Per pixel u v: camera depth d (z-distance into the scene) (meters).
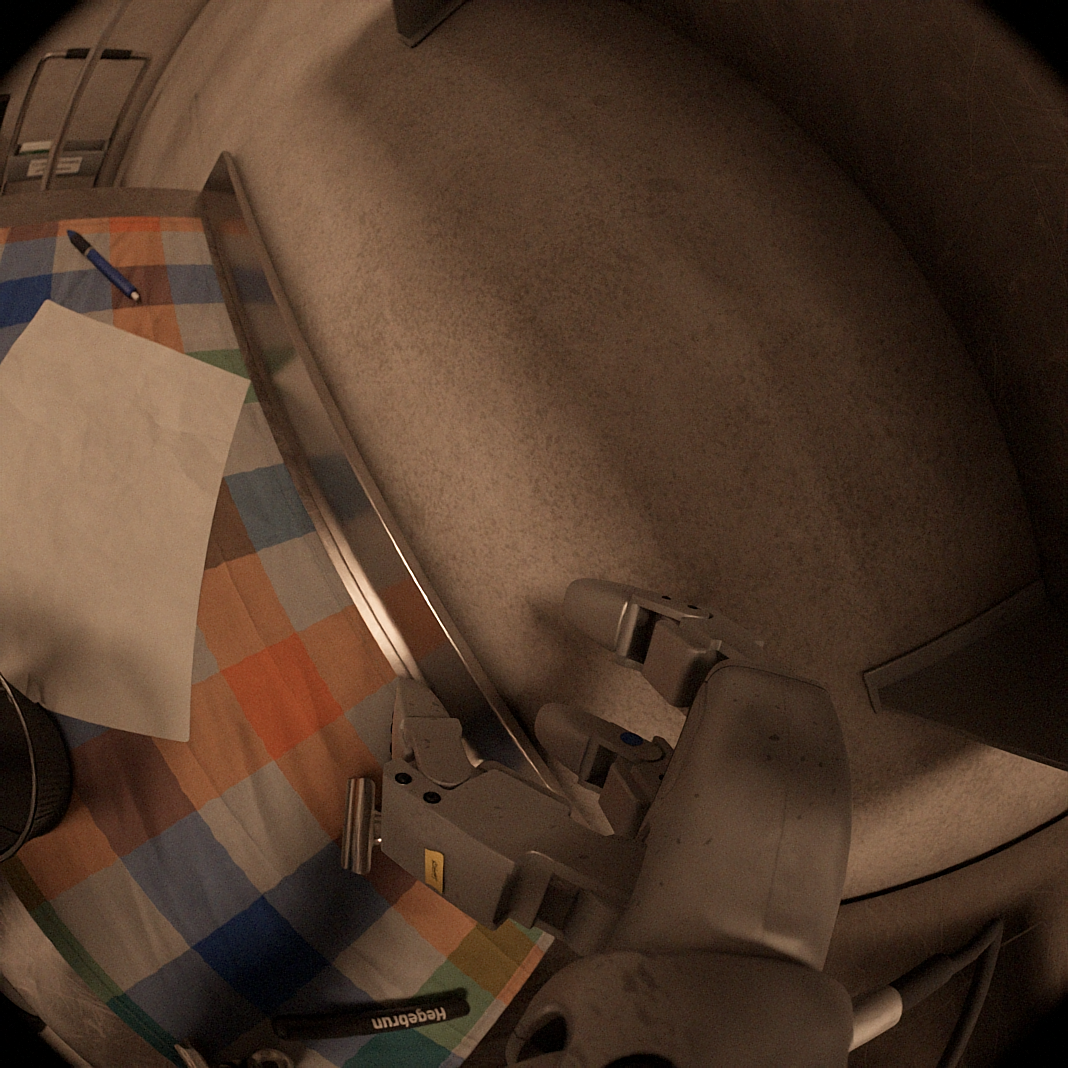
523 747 0.298
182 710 0.196
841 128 0.101
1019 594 0.136
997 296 0.082
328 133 0.258
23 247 0.149
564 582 0.268
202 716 0.205
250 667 0.242
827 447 0.180
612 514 0.243
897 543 0.173
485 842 0.073
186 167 0.390
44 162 0.288
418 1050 0.160
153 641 0.199
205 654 0.223
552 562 0.269
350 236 0.275
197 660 0.217
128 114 0.483
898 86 0.051
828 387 0.173
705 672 0.128
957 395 0.140
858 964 0.155
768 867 0.052
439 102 0.211
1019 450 0.118
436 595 0.306
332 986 0.163
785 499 0.197
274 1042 0.111
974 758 0.162
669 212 0.181
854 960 0.161
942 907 0.146
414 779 0.086
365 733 0.280
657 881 0.057
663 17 0.123
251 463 0.300
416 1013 0.171
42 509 0.162
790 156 0.142
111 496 0.205
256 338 0.326
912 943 0.139
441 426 0.280
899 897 0.184
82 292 0.206
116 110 0.436
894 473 0.166
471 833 0.074
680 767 0.087
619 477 0.235
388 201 0.252
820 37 0.059
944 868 0.175
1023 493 0.129
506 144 0.204
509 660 0.306
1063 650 0.096
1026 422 0.103
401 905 0.228
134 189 0.260
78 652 0.158
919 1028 0.071
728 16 0.085
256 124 0.298
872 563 0.182
